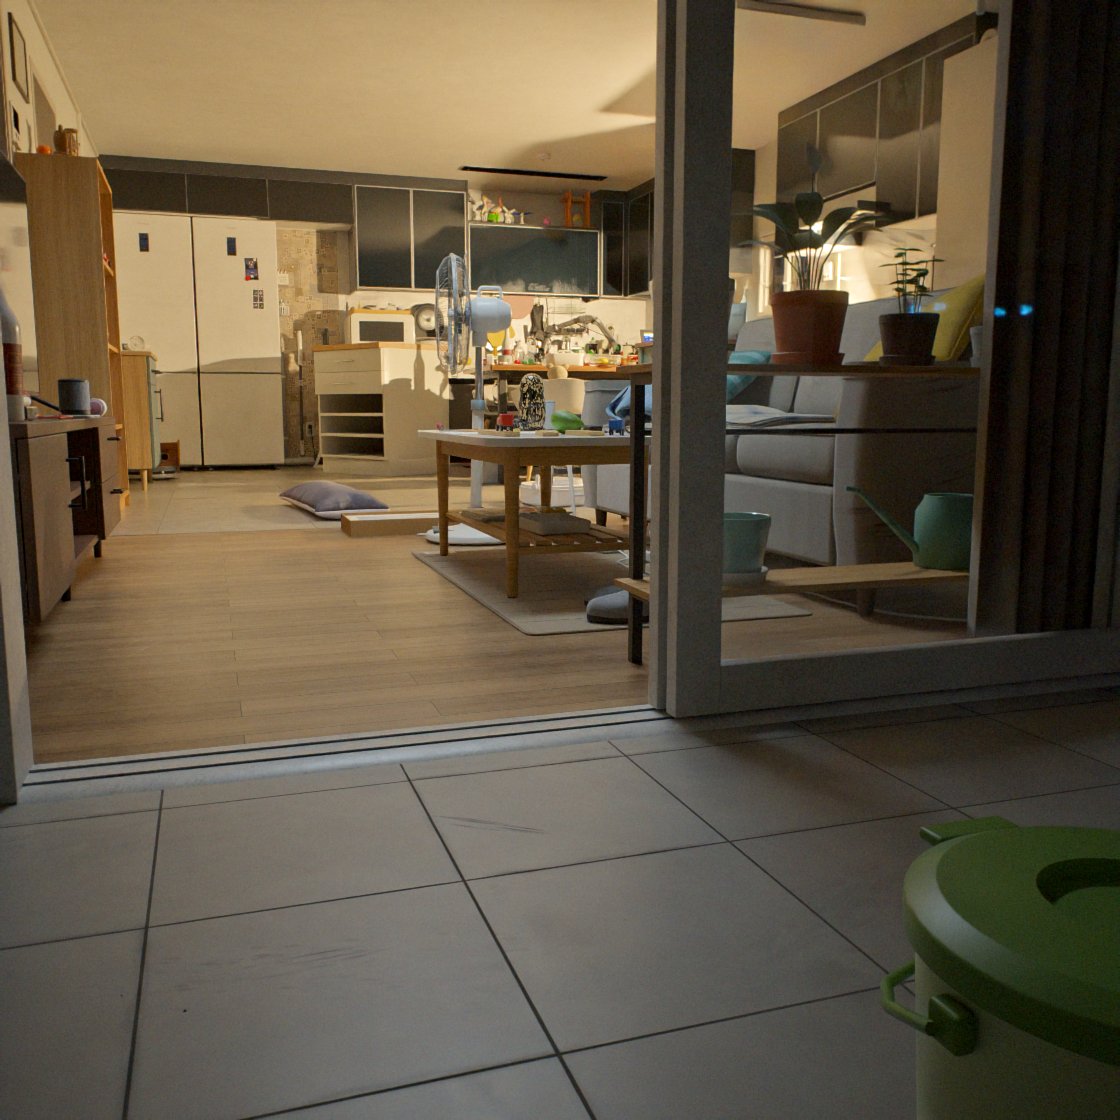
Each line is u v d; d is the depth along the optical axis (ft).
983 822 2.062
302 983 2.822
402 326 27.709
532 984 2.817
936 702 5.484
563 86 20.035
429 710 5.374
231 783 4.329
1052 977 1.462
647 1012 2.686
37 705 5.470
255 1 15.844
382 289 28.672
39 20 16.428
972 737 4.927
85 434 9.275
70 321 14.112
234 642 6.941
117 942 3.040
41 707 5.433
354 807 4.068
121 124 22.691
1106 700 5.549
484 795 4.193
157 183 25.692
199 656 6.549
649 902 3.284
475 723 5.065
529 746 4.773
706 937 3.066
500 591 8.761
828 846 3.702
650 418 11.697
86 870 3.514
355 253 27.536
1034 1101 1.486
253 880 3.439
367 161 26.102
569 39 17.484
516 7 16.088
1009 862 1.810
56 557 6.449
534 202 30.014
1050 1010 1.427
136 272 24.898
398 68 18.968
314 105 21.279
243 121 22.460
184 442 25.756
